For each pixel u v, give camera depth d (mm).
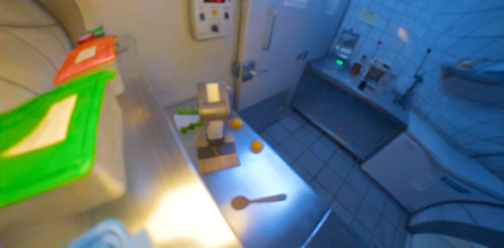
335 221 564
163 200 164
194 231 146
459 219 826
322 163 1772
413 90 1385
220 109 410
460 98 961
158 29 609
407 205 1313
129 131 225
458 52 882
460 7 815
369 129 1544
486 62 825
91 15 375
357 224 1273
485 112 895
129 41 512
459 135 1039
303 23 1149
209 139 623
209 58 898
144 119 248
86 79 174
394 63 1462
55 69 256
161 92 825
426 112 1320
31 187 72
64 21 319
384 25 1372
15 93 165
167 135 232
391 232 1181
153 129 236
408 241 1074
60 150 96
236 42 948
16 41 201
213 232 149
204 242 140
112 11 433
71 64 207
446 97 1059
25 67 191
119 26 491
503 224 739
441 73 1035
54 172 80
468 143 1007
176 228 145
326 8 1336
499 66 759
